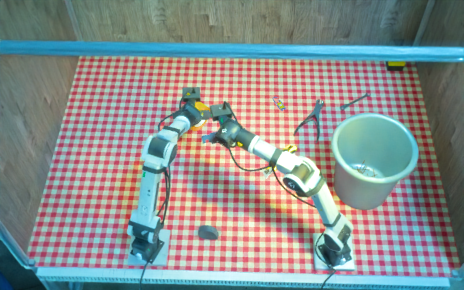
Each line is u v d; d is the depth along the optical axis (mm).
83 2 2292
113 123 2261
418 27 2345
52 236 1966
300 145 2189
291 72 2418
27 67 1899
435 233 1961
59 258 1917
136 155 2167
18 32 1819
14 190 1813
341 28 2363
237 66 2441
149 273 1885
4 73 1721
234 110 2296
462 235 1880
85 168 2134
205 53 1049
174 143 1736
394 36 2391
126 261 1908
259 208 2025
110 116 2282
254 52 1037
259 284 1891
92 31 2422
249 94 2346
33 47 1045
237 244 1942
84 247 1940
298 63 2449
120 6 2303
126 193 2067
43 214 2018
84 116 2283
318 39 2419
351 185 1889
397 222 1987
